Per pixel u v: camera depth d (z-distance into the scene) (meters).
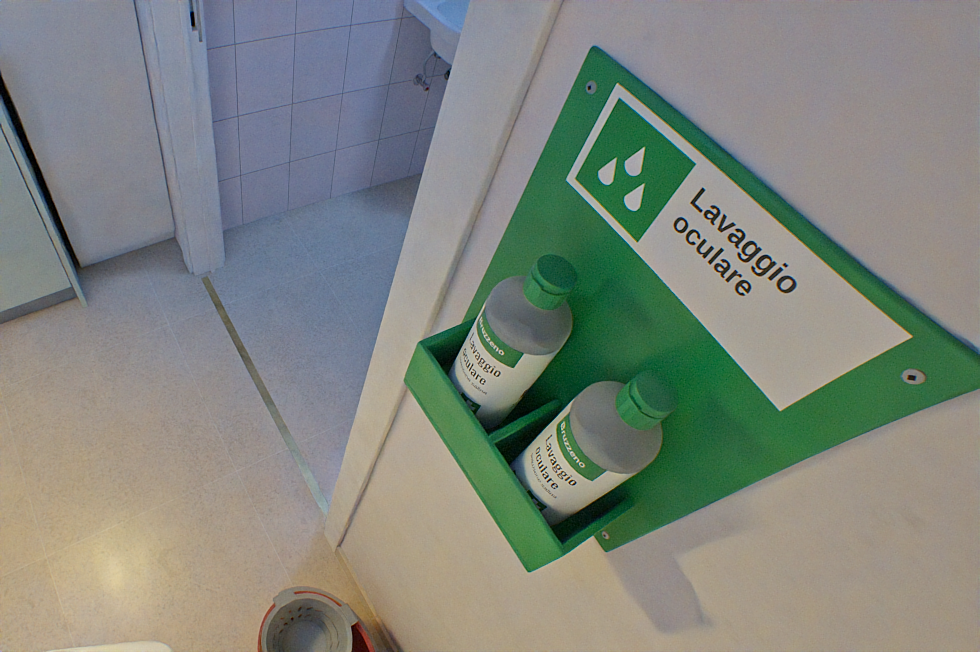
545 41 0.335
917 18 0.194
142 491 1.594
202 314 1.933
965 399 0.220
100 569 1.467
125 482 1.600
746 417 0.307
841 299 0.240
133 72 1.444
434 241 0.531
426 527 0.873
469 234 0.494
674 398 0.314
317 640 1.314
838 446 0.270
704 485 0.353
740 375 0.302
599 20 0.300
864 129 0.216
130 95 1.495
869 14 0.203
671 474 0.377
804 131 0.234
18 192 1.411
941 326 0.218
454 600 0.883
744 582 0.355
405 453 0.835
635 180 0.316
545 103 0.360
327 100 1.869
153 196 1.833
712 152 0.269
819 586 0.307
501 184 0.433
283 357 1.883
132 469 1.623
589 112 0.326
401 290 0.628
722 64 0.253
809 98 0.228
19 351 1.774
